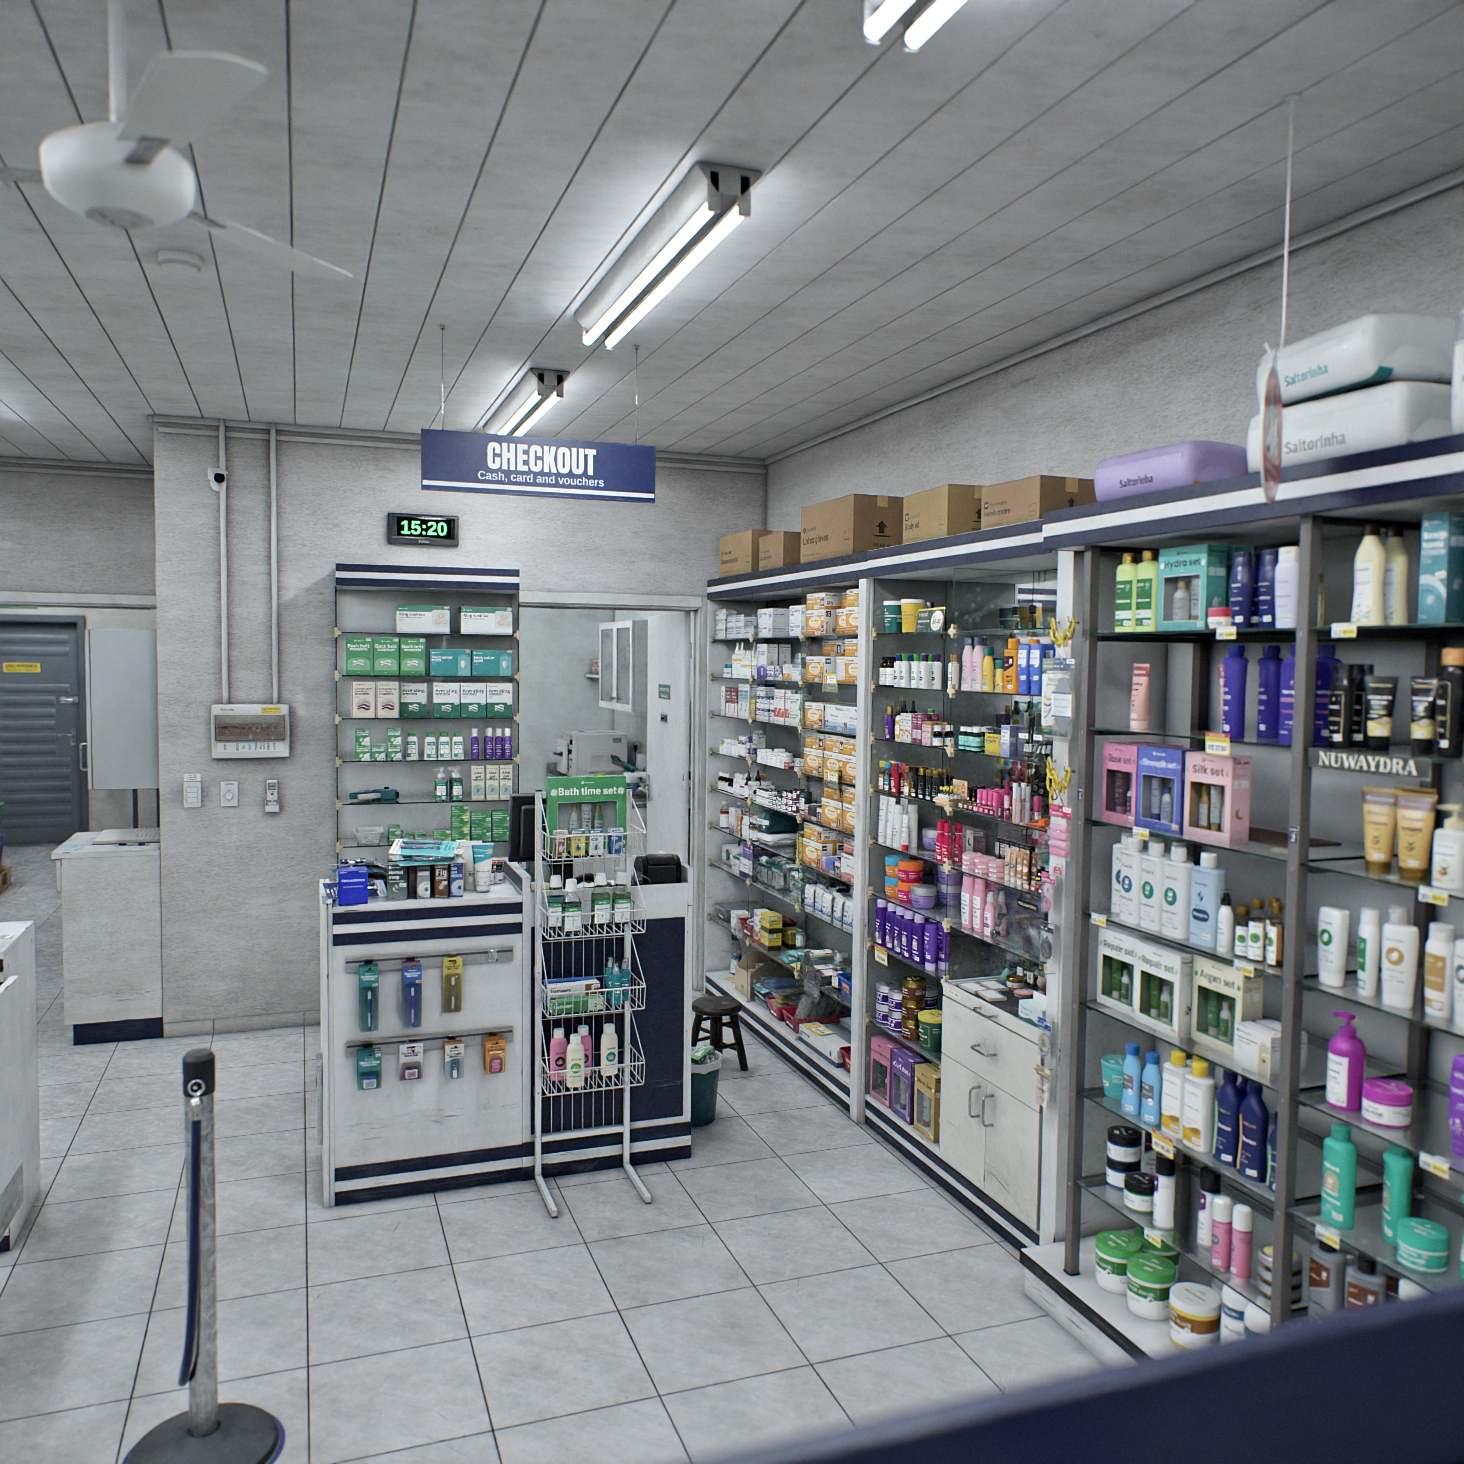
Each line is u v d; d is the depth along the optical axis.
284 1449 2.726
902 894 4.413
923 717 4.255
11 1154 3.499
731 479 6.422
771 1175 4.202
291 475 5.670
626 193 2.784
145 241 3.148
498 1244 3.687
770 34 2.068
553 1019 4.138
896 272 3.329
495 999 4.069
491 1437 2.776
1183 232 2.994
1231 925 2.772
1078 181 2.685
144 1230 3.750
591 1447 2.745
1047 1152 3.504
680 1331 3.222
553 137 2.489
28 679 11.093
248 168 2.666
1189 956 2.928
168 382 4.790
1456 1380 0.744
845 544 4.860
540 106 2.349
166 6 2.001
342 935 3.882
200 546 5.554
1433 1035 2.679
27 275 3.445
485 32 2.073
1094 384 3.817
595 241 3.108
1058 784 3.438
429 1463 2.684
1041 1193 3.535
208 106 1.563
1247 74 2.189
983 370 4.392
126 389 4.927
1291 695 2.587
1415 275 2.719
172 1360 3.063
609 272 3.340
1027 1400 0.636
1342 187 2.701
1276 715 2.790
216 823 5.647
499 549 6.023
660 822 7.119
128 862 5.532
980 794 3.912
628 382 4.697
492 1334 3.198
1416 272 2.716
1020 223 2.946
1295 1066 2.550
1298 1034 2.548
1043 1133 3.522
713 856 6.443
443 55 2.154
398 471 5.835
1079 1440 0.647
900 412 5.046
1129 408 3.657
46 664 11.136
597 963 4.181
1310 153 2.524
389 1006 3.950
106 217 1.797
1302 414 2.535
